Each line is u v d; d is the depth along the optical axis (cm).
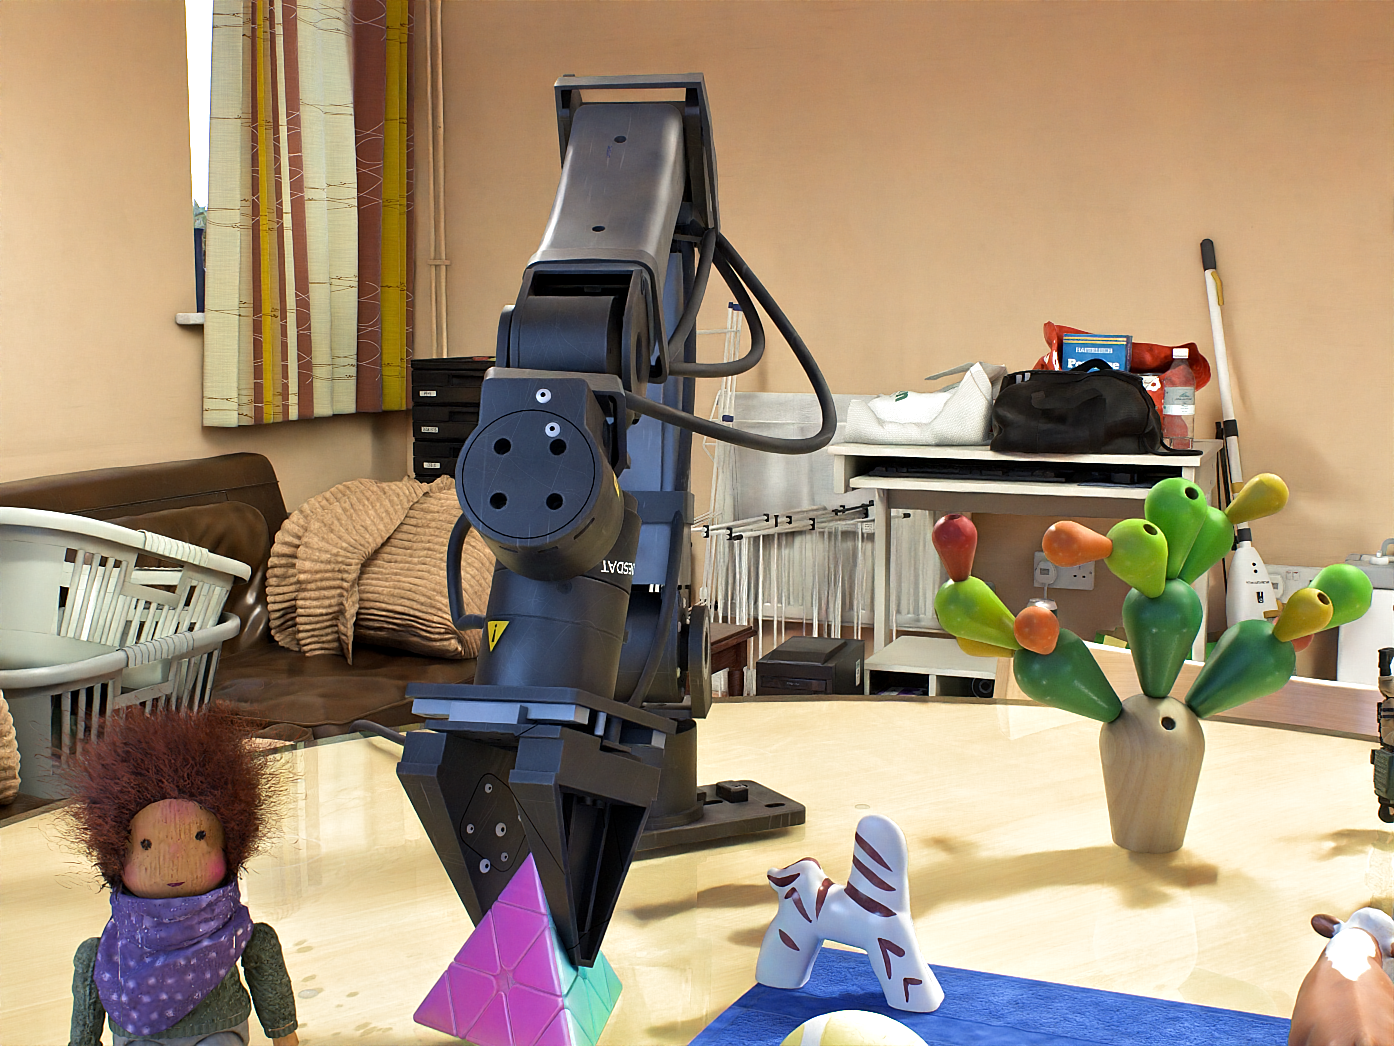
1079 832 108.4
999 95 441.2
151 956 69.8
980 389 378.8
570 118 96.5
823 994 80.2
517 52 494.7
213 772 70.1
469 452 70.7
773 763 124.6
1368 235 410.2
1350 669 396.4
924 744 129.9
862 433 384.9
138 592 301.7
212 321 430.9
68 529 283.9
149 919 69.3
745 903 95.6
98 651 296.4
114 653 292.9
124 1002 69.5
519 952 75.2
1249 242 421.0
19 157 381.4
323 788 118.2
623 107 95.5
